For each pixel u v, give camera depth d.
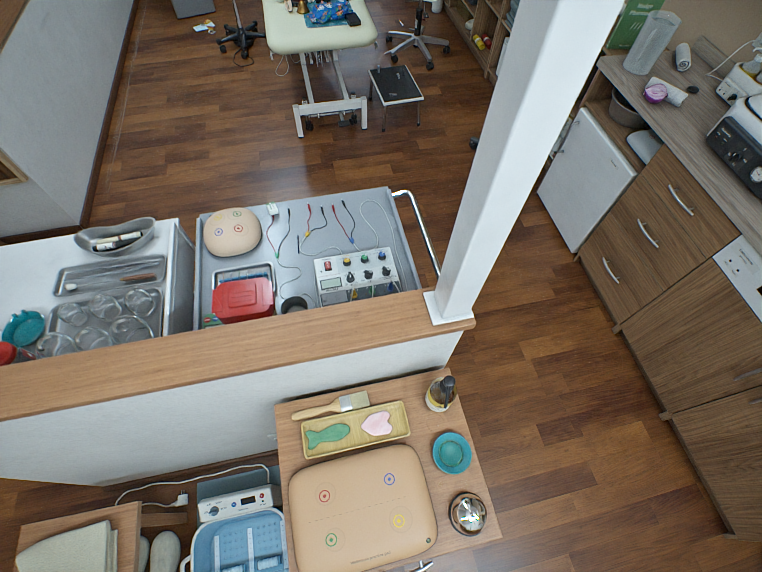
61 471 1.129
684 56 1.570
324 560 0.733
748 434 1.302
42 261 1.048
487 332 1.905
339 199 1.185
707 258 1.347
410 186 2.395
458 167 2.490
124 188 2.339
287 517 0.808
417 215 1.173
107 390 0.687
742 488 1.353
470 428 1.672
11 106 1.745
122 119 2.672
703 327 1.408
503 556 1.436
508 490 1.551
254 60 3.070
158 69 2.988
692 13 1.678
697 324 1.431
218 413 0.955
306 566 0.733
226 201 2.301
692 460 1.606
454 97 2.872
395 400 0.938
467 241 0.556
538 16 0.309
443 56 3.155
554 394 1.755
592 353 1.860
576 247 2.074
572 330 1.920
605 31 0.309
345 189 2.370
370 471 0.813
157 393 0.751
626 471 1.594
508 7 2.561
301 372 0.827
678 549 1.453
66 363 0.711
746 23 1.478
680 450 1.639
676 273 1.483
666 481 1.576
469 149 2.581
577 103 2.145
